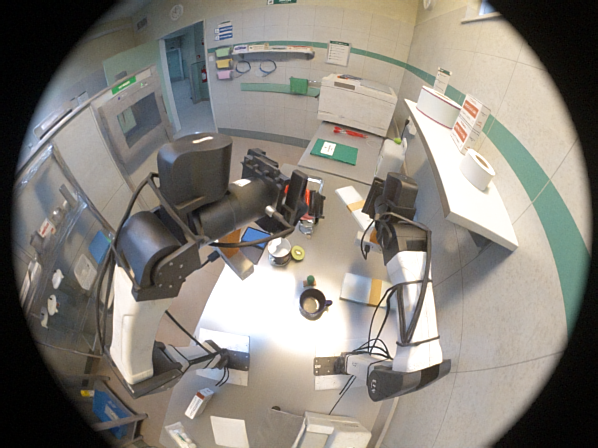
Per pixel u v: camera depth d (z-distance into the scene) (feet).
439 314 1.495
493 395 0.362
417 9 2.303
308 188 3.293
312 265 2.511
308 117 7.630
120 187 3.785
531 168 0.577
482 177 0.884
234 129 9.086
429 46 2.271
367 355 1.344
